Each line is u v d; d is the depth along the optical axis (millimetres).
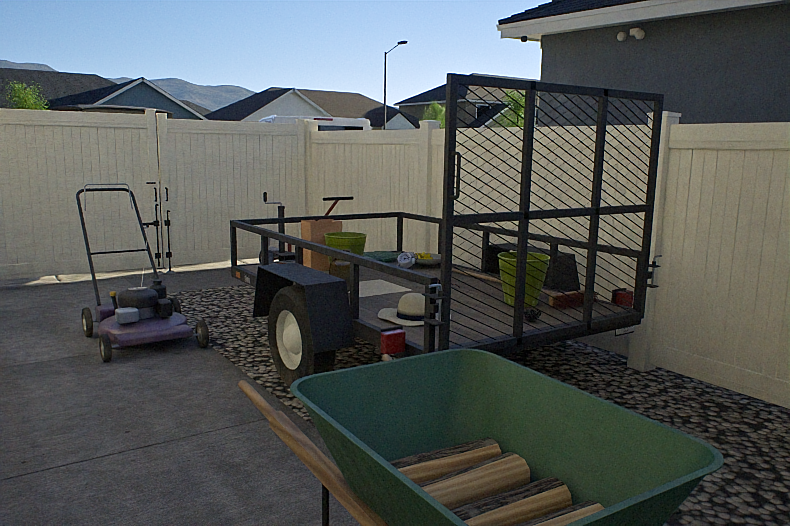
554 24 8600
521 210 3000
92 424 3191
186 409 3391
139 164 6619
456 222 2776
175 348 4391
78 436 3059
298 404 3483
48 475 2699
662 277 3973
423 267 4917
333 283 3366
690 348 3861
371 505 1644
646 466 1552
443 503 1593
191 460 2848
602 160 3243
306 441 1965
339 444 1616
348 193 7017
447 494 1612
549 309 3700
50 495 2547
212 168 7050
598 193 3266
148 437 3062
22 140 6011
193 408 3406
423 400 2009
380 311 3532
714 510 2527
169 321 4407
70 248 6389
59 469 2750
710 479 2766
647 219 3541
